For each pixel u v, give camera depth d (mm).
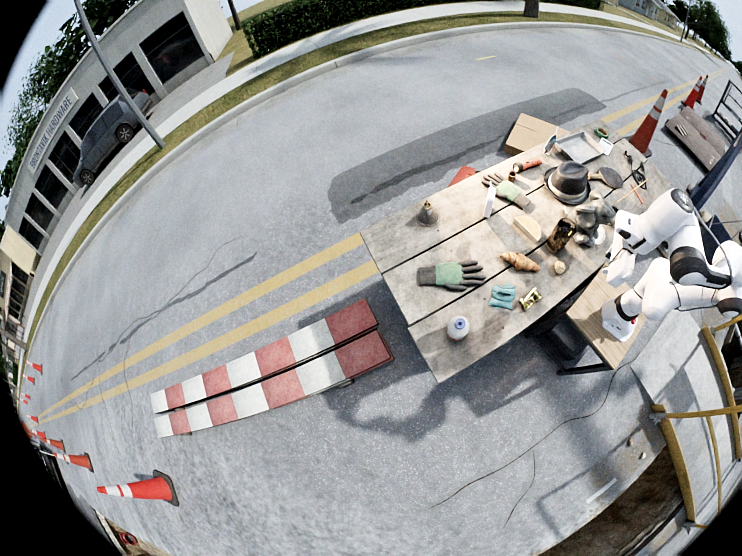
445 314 892
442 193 1167
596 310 932
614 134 1272
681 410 810
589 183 1097
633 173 1126
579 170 1022
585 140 1253
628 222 453
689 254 299
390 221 1125
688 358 1003
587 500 756
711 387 752
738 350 1029
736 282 249
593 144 1216
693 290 459
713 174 1105
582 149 1216
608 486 762
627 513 719
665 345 1165
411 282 972
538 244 976
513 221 1039
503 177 1144
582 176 976
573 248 941
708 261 1307
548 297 860
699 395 786
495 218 1066
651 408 973
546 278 899
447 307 904
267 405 1298
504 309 868
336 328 1538
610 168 1120
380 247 1065
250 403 1305
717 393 680
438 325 875
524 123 2403
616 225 470
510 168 1199
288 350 1488
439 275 944
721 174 909
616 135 1266
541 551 586
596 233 922
